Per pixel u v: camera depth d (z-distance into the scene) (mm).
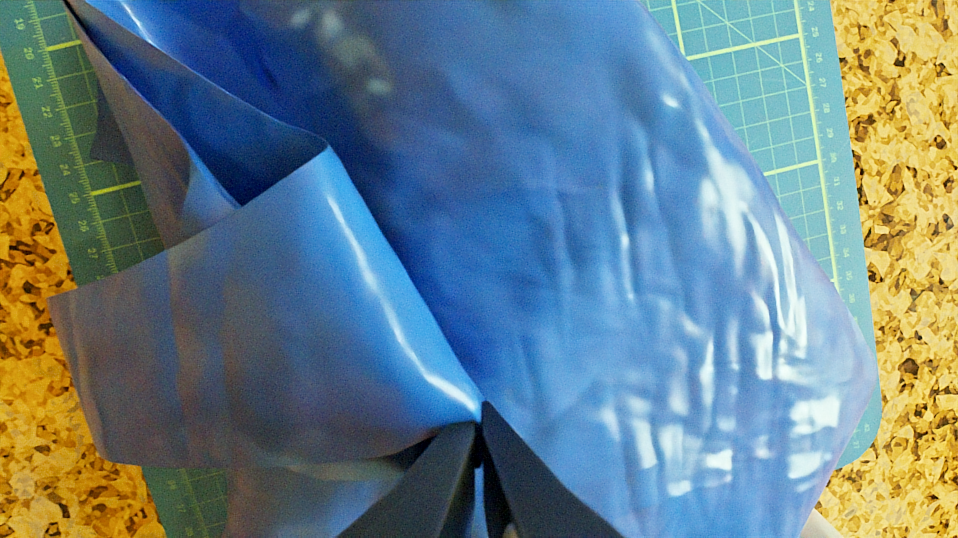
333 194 106
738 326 141
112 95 131
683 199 128
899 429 243
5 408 195
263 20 146
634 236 129
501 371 134
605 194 126
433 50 125
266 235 105
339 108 137
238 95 160
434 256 131
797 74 214
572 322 132
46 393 196
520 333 132
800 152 218
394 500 82
